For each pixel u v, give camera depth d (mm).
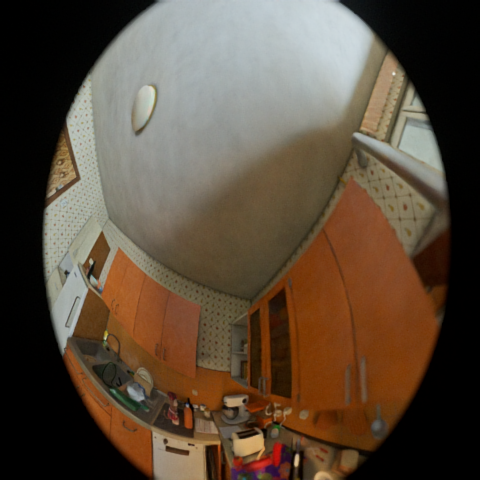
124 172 367
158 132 360
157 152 462
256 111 420
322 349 242
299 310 460
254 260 1156
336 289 296
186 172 628
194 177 660
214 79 237
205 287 1496
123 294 419
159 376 355
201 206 800
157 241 1008
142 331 439
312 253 484
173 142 466
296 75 175
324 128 386
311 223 880
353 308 184
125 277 530
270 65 164
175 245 1043
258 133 511
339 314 240
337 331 216
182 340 710
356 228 242
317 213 816
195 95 288
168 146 471
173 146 485
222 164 629
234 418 322
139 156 390
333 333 230
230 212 840
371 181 233
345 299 236
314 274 439
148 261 1124
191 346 727
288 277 619
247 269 1245
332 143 433
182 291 1272
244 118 452
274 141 535
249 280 1379
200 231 940
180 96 248
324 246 415
